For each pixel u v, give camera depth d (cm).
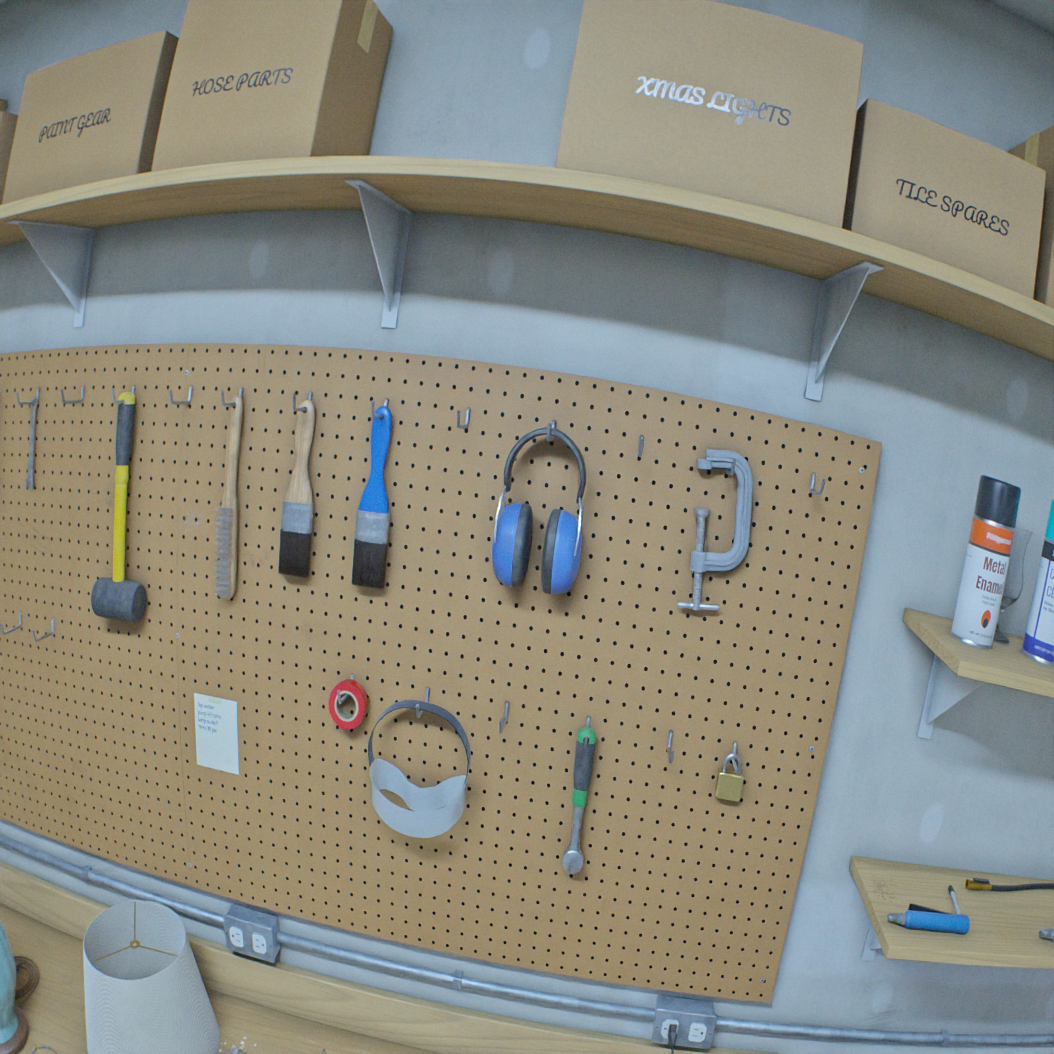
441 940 133.4
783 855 130.8
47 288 99.2
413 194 89.7
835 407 113.6
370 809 126.2
